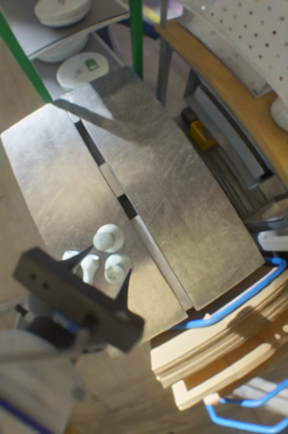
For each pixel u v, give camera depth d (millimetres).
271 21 298
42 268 158
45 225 633
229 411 1185
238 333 499
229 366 516
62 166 661
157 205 641
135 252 621
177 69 1584
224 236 626
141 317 178
